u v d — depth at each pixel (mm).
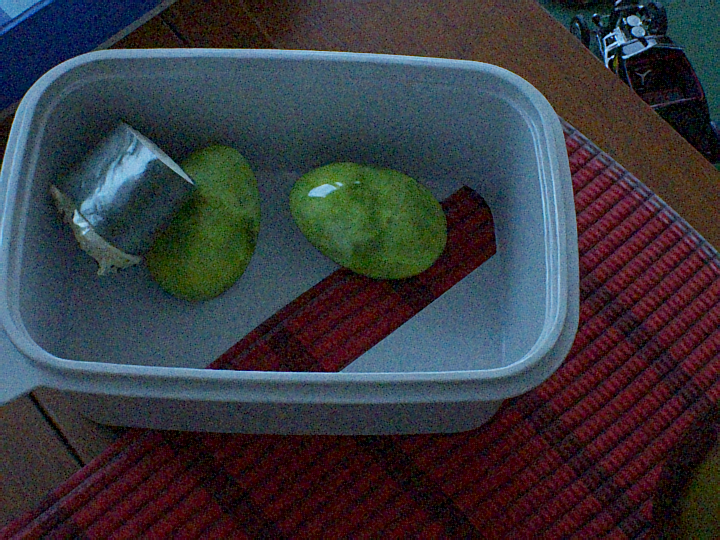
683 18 886
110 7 463
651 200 467
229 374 352
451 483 412
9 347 358
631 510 412
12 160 383
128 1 469
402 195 418
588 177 470
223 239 411
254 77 412
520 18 507
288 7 502
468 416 402
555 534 407
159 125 435
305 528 402
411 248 418
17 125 394
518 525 407
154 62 406
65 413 417
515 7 509
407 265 422
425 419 402
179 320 433
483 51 498
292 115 431
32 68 454
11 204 375
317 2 504
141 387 354
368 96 420
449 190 464
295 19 499
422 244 419
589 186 468
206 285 414
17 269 373
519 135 416
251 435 414
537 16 508
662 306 446
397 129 437
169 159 411
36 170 392
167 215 390
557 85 493
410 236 416
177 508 401
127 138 394
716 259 457
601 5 887
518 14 508
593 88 493
